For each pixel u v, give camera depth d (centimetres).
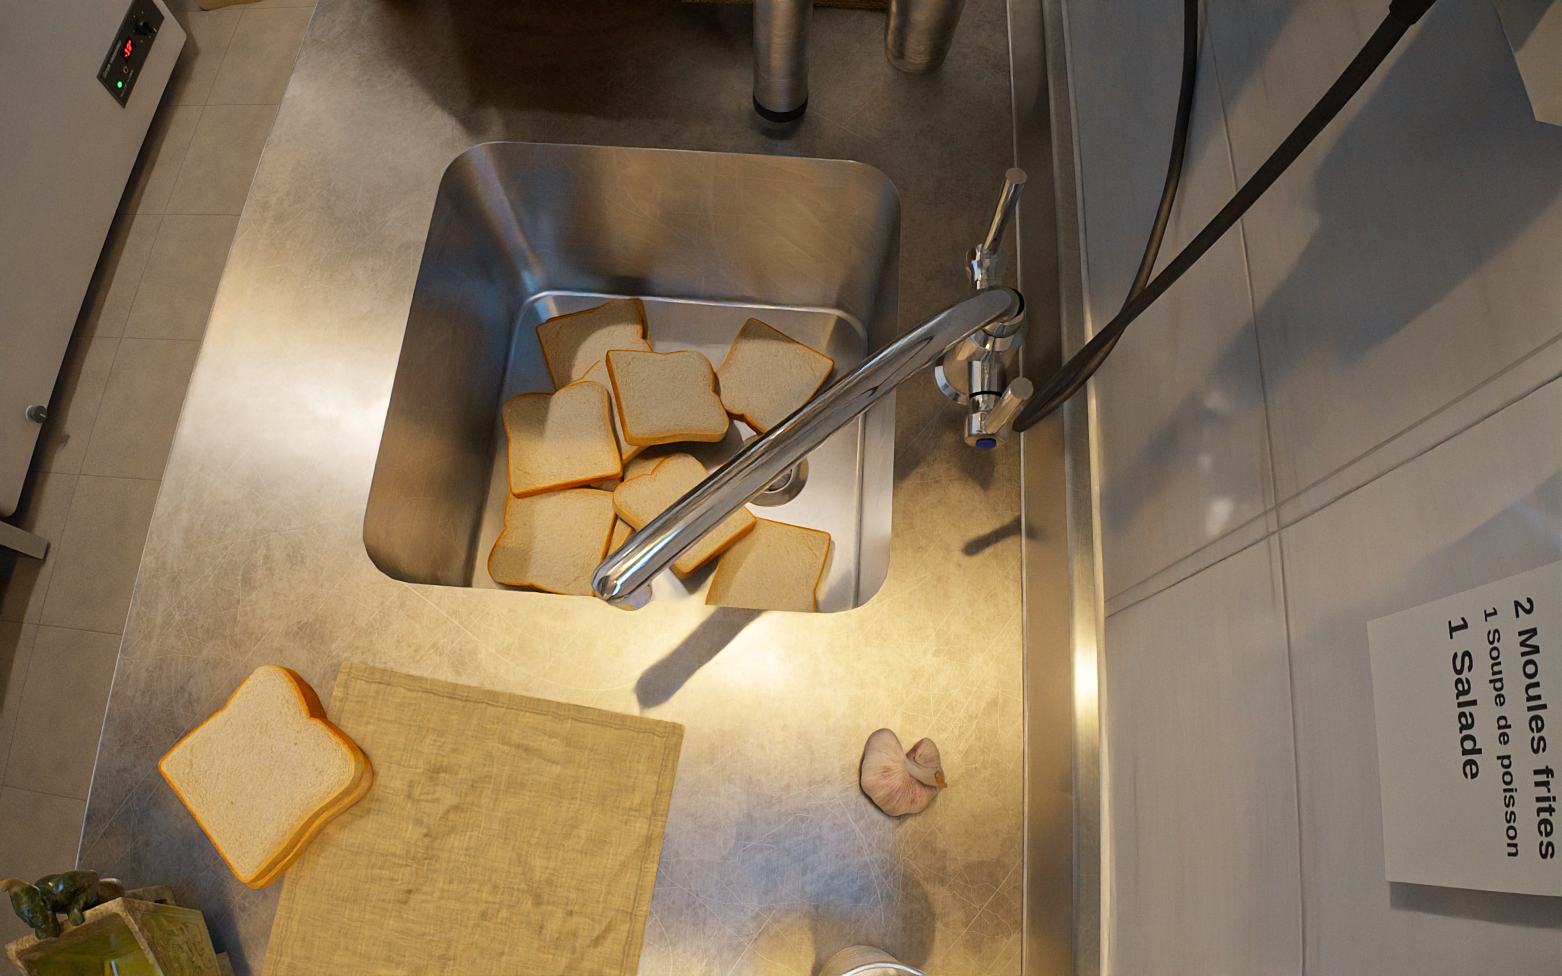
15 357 150.4
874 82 79.1
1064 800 53.2
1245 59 39.5
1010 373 70.5
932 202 75.2
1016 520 66.9
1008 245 74.0
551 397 91.1
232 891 58.5
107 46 163.0
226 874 58.8
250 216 74.7
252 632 63.9
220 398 69.5
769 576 89.7
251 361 70.5
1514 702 20.7
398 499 72.6
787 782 61.1
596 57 79.8
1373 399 29.6
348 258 73.3
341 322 71.5
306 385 69.8
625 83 78.9
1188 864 40.6
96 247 168.6
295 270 73.0
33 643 152.6
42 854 141.5
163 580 65.0
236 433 68.6
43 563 157.2
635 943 57.9
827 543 90.8
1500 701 21.2
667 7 81.7
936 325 51.1
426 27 81.0
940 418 69.3
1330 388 32.3
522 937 57.9
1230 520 39.6
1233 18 40.7
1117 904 48.4
